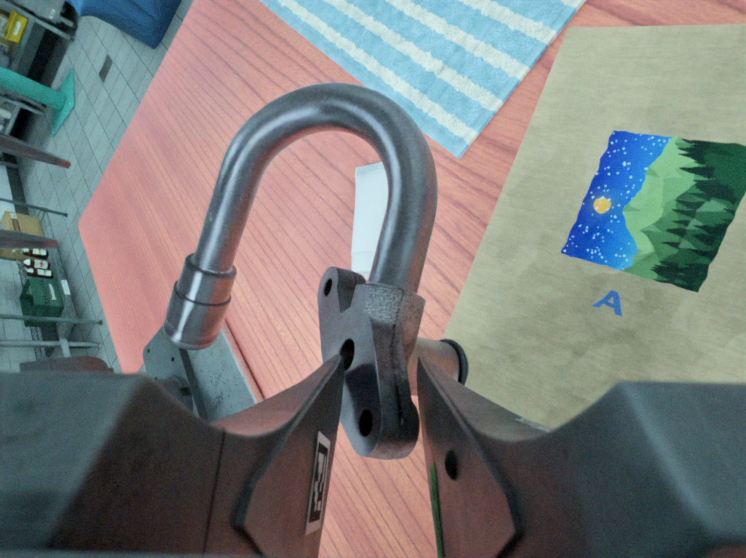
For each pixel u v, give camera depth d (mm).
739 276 215
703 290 223
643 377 233
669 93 245
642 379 233
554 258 269
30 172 3903
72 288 2948
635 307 240
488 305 290
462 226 311
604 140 262
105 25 3302
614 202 254
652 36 254
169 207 565
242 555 52
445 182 325
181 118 580
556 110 281
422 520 297
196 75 573
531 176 285
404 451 126
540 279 272
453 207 317
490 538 59
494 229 294
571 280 261
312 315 386
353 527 329
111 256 647
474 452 66
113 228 657
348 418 137
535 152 286
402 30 366
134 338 570
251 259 449
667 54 248
